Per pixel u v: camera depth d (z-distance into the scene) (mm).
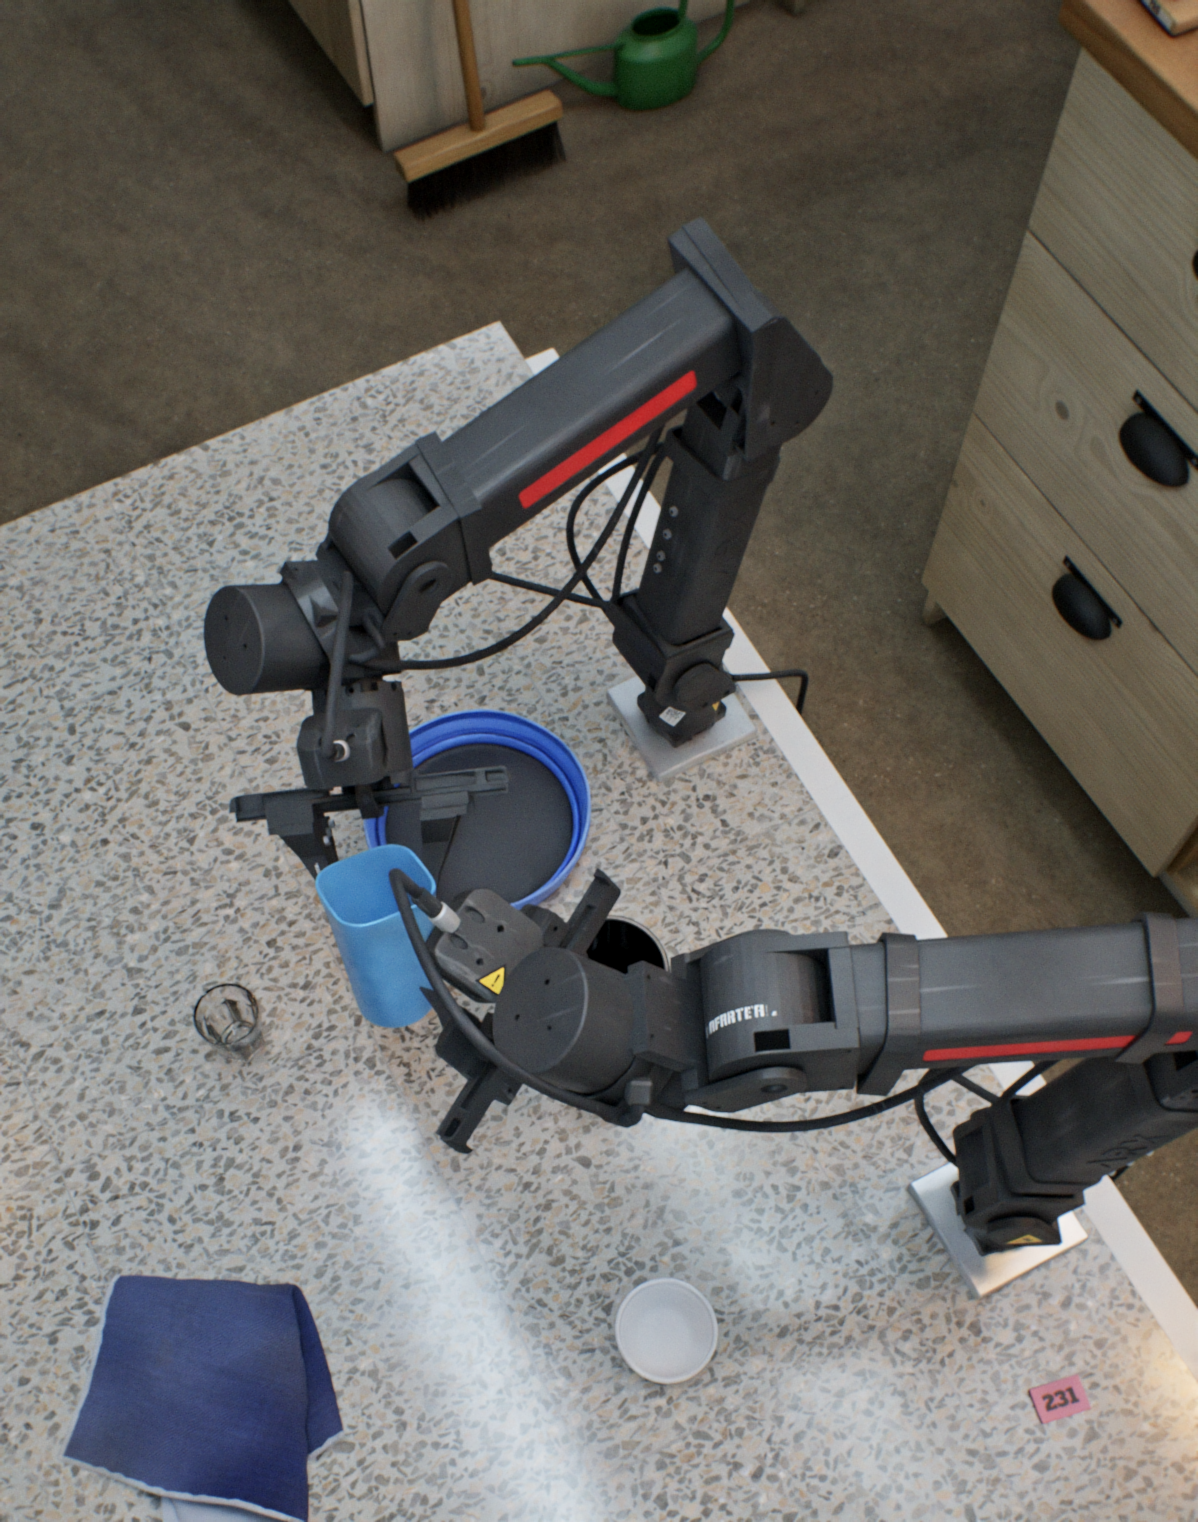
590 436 896
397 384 1460
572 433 889
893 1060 739
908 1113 1169
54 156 2625
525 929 802
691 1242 1136
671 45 2543
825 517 2286
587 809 1254
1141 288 1489
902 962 736
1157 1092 832
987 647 2044
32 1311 1130
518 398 901
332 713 831
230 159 2610
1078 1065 909
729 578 1113
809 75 2648
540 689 1325
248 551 1390
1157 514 1618
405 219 2544
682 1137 1167
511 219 2538
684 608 1115
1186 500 1568
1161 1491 1060
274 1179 1164
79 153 2626
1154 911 2025
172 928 1247
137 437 2383
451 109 2600
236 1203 1157
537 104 2493
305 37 2721
